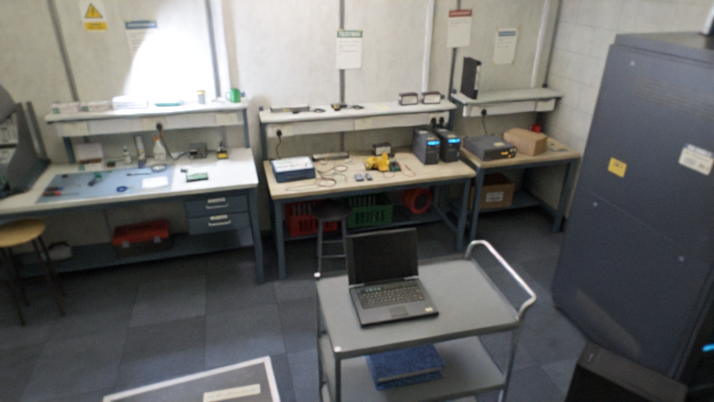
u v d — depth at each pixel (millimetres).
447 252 3983
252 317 3228
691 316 2293
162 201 3080
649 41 2353
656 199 2410
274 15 3428
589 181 2855
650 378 2183
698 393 2529
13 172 2939
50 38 3113
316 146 3959
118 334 3068
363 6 3572
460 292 2083
